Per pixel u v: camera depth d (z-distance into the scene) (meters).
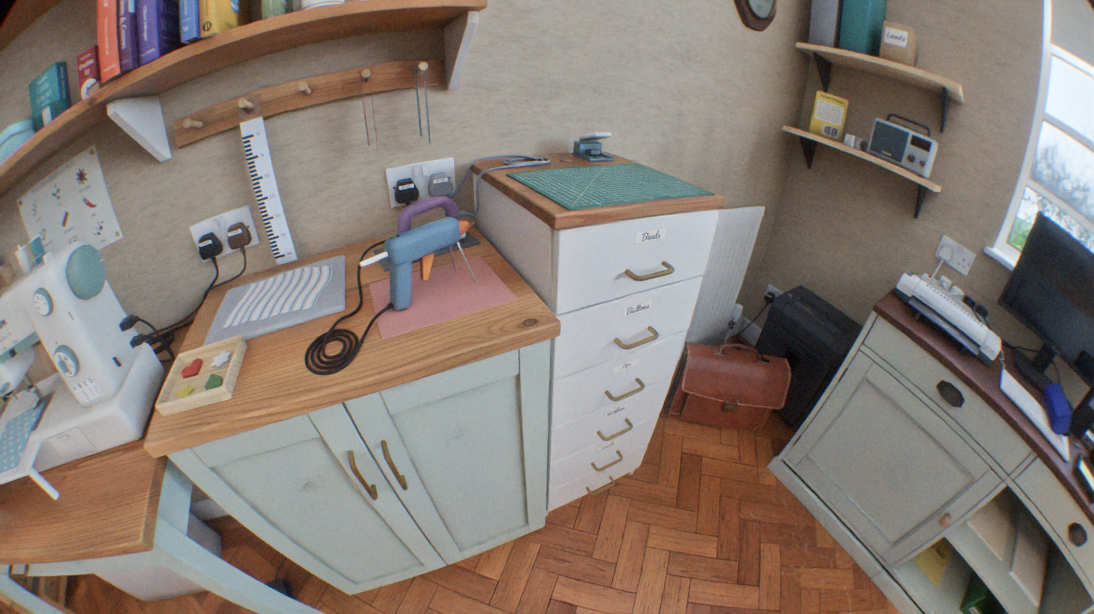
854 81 0.849
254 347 0.422
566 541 0.971
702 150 1.004
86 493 0.206
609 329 0.630
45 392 0.225
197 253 0.517
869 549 0.759
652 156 0.937
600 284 0.557
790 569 0.836
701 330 1.468
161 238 0.452
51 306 0.164
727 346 1.157
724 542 0.943
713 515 1.021
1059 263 0.321
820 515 0.941
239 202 0.524
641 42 0.715
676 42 0.747
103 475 0.241
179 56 0.222
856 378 0.789
